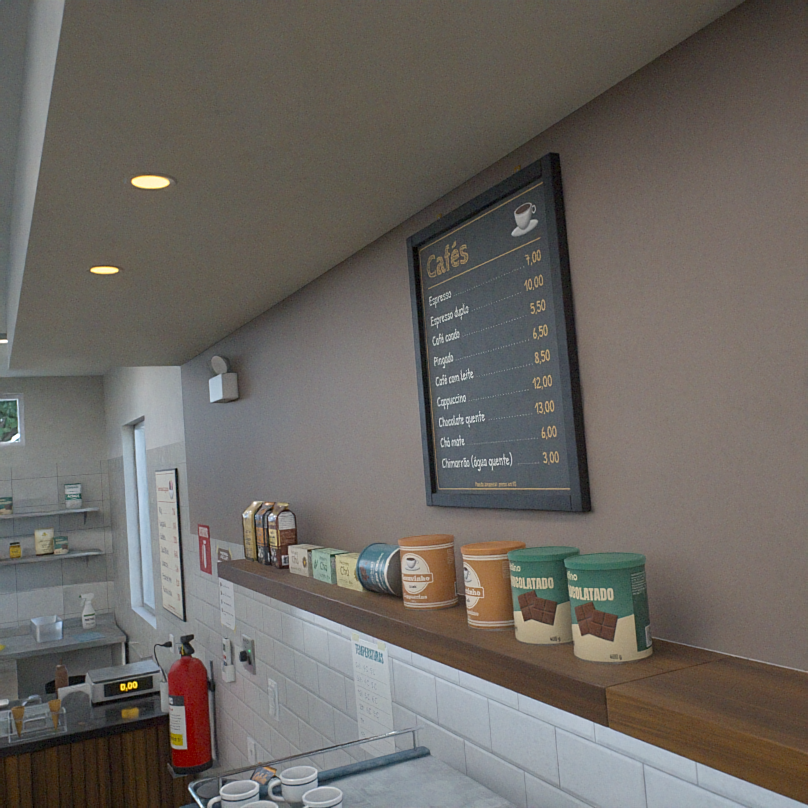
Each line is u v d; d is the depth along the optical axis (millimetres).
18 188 1944
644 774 1140
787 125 899
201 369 3378
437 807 1326
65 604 5954
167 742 3636
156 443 4348
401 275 1739
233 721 3140
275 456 2551
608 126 1153
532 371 1322
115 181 1364
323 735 2269
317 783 1377
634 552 1140
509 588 1227
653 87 1074
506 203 1368
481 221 1438
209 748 3336
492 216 1407
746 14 941
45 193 1396
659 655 1016
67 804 3439
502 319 1392
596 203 1182
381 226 1744
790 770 692
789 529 917
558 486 1273
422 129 1243
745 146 949
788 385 911
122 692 3898
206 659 3505
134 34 916
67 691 3771
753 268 946
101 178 1346
